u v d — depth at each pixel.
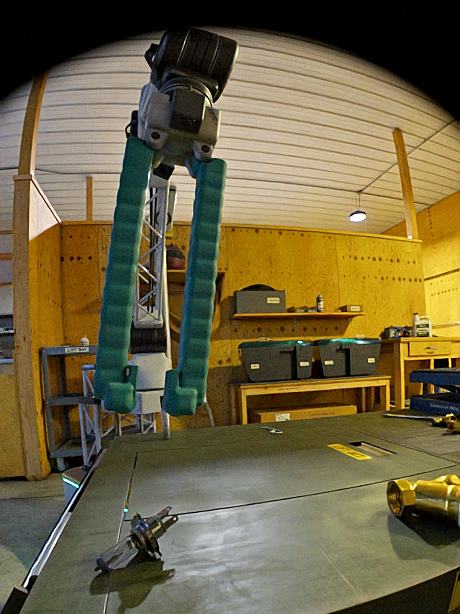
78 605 0.222
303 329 3.159
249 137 3.686
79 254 2.703
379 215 5.942
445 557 0.247
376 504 0.369
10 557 1.110
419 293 3.446
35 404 1.977
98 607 0.220
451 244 5.108
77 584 0.247
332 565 0.261
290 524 0.340
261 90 2.895
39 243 2.128
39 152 3.576
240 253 3.000
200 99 0.269
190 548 0.303
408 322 3.423
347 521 0.335
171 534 0.332
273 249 3.066
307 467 0.523
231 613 0.213
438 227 5.331
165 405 0.289
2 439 1.942
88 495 0.444
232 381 3.027
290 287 3.115
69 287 2.697
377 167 4.299
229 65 0.302
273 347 2.680
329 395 3.244
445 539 0.275
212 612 0.215
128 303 0.279
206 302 0.300
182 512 0.384
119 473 0.538
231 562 0.277
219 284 2.851
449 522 0.291
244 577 0.255
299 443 0.677
